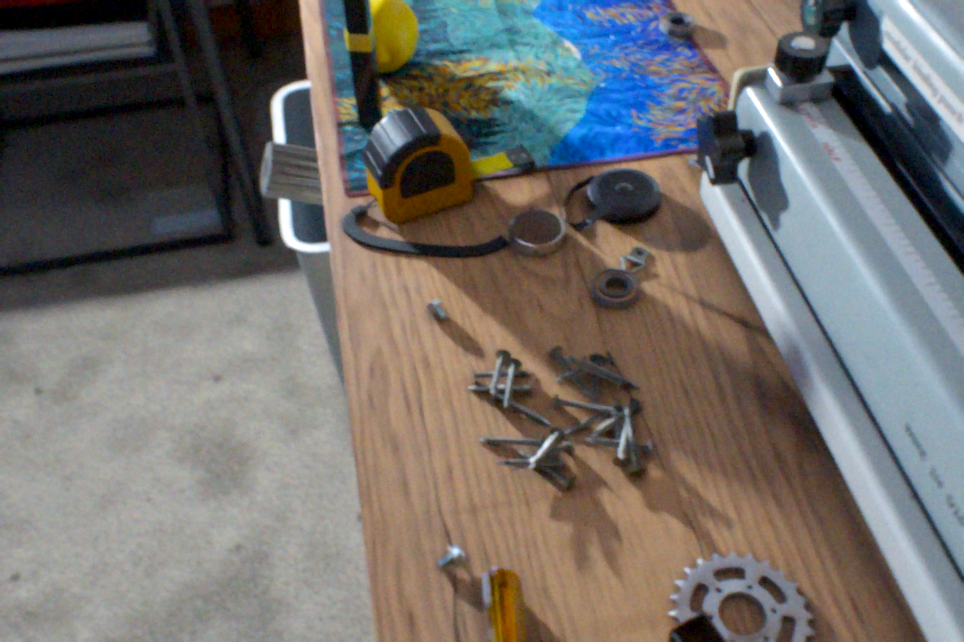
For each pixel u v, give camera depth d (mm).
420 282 687
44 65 1731
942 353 485
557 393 610
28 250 2063
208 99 2400
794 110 620
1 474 1688
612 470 580
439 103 826
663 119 805
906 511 497
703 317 660
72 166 2248
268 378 1818
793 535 549
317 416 1757
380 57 819
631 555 542
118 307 1947
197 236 2058
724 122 623
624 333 651
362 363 639
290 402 1779
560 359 630
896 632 510
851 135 602
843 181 573
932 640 471
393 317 665
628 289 668
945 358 483
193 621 1501
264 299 1954
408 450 592
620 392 618
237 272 2006
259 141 2297
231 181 2201
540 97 827
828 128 606
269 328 1901
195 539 1595
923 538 486
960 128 549
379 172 694
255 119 2354
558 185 754
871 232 544
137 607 1518
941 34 555
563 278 687
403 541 551
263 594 1528
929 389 479
